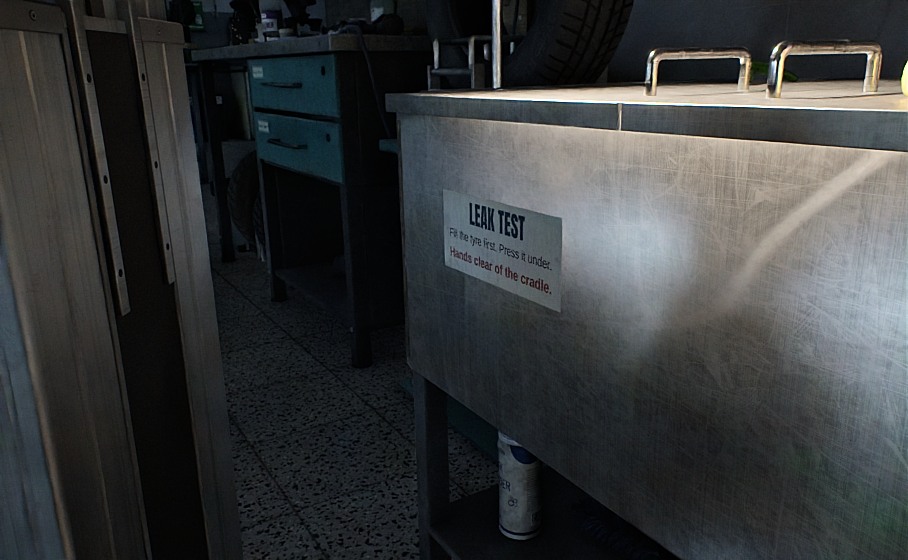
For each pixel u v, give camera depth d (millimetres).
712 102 573
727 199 554
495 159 810
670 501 661
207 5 8885
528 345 814
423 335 1040
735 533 602
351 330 2001
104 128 463
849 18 1313
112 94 474
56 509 415
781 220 518
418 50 1888
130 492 493
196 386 604
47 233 403
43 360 398
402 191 1020
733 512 600
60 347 413
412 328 1068
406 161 997
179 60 580
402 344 2194
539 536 1125
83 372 438
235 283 2873
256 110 2440
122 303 474
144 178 516
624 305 669
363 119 1861
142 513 506
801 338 520
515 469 1084
